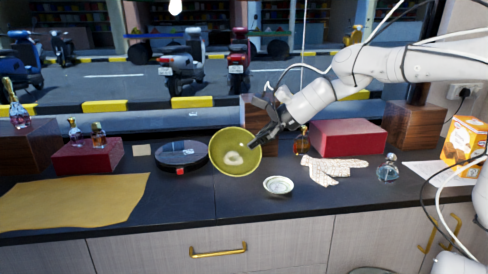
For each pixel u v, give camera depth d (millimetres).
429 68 435
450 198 790
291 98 638
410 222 829
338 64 560
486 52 367
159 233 728
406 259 898
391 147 1113
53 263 725
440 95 1284
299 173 929
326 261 854
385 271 836
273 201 781
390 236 844
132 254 746
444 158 986
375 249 860
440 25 1190
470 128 852
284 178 861
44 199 808
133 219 717
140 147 1077
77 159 922
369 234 829
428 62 434
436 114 1026
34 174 952
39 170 951
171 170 930
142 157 1066
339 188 838
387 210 797
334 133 1014
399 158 1020
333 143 1010
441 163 977
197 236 749
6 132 919
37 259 714
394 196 794
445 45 417
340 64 556
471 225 870
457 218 813
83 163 931
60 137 1096
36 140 945
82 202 791
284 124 631
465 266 464
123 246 731
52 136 1041
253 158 717
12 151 909
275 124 654
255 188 846
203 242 760
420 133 1052
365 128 1058
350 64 541
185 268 792
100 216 730
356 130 1039
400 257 890
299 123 640
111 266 754
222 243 770
